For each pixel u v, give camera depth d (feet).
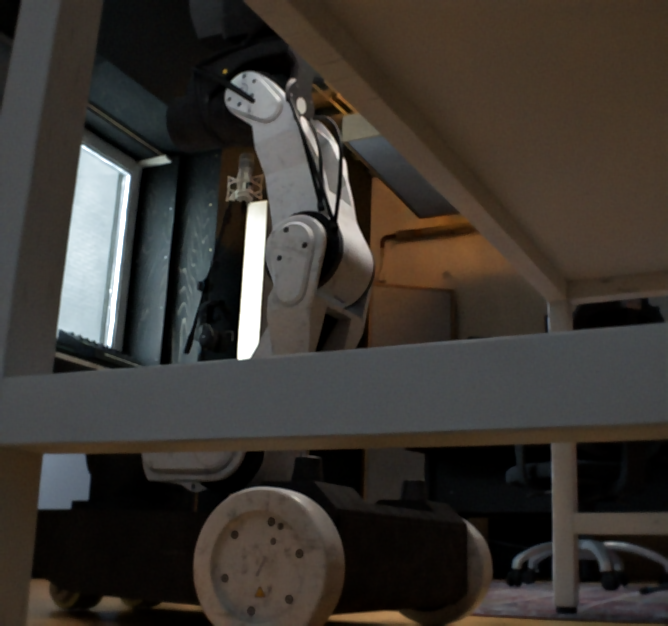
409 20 3.423
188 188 16.500
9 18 12.340
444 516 4.648
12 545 1.798
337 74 3.574
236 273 16.527
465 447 14.598
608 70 3.703
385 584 3.907
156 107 14.899
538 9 3.307
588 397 1.225
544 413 1.250
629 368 1.208
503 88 3.900
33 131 1.977
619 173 4.700
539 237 5.701
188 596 3.863
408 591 4.108
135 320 16.002
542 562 15.539
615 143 4.361
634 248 5.817
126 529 4.135
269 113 4.951
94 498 4.955
